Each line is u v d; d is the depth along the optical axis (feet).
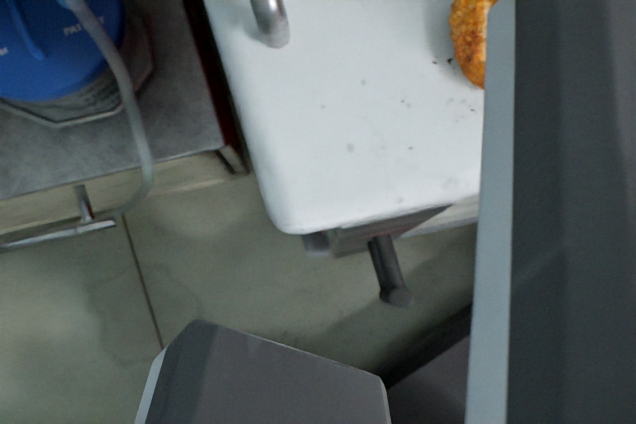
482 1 1.363
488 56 0.265
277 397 0.371
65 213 4.148
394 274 2.240
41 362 4.662
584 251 0.193
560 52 0.233
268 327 4.608
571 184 0.205
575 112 0.219
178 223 4.601
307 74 1.437
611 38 0.233
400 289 2.191
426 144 1.435
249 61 1.440
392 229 2.046
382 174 1.440
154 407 0.367
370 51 1.431
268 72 1.439
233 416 0.359
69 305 4.642
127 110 3.274
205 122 3.265
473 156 1.432
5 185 3.305
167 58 3.259
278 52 1.437
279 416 0.367
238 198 4.582
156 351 4.636
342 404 0.381
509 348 0.195
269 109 1.442
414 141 1.435
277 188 1.451
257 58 1.438
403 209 1.467
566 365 0.177
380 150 1.438
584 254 0.192
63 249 4.629
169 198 4.596
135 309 4.629
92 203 4.022
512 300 0.202
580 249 0.193
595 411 0.170
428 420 3.970
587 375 0.175
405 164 1.437
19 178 3.302
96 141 3.284
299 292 4.593
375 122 1.436
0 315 4.659
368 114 1.436
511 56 0.253
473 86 1.427
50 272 4.638
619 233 0.194
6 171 3.303
